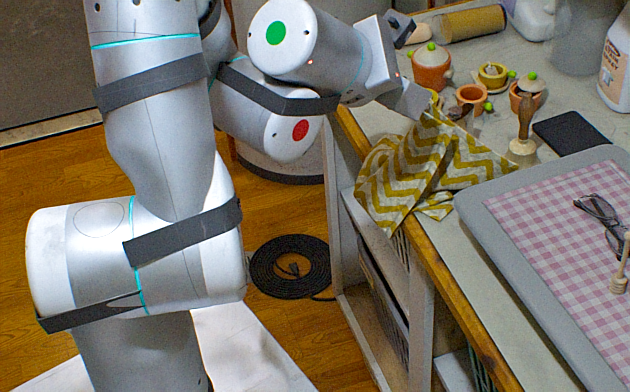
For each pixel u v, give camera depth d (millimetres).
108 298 847
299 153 1135
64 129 3176
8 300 2609
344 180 2141
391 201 1475
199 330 1292
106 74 833
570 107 1646
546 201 1349
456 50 1801
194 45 849
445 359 1777
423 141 1408
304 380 1217
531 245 1287
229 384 1221
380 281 2072
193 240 840
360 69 1142
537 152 1562
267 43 1074
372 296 2239
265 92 1081
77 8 3777
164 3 820
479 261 1388
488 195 1370
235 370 1237
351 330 2315
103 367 921
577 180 1377
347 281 2384
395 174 1457
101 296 845
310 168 2836
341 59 1103
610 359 1137
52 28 3675
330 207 2158
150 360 923
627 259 1256
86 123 3192
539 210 1336
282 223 2764
